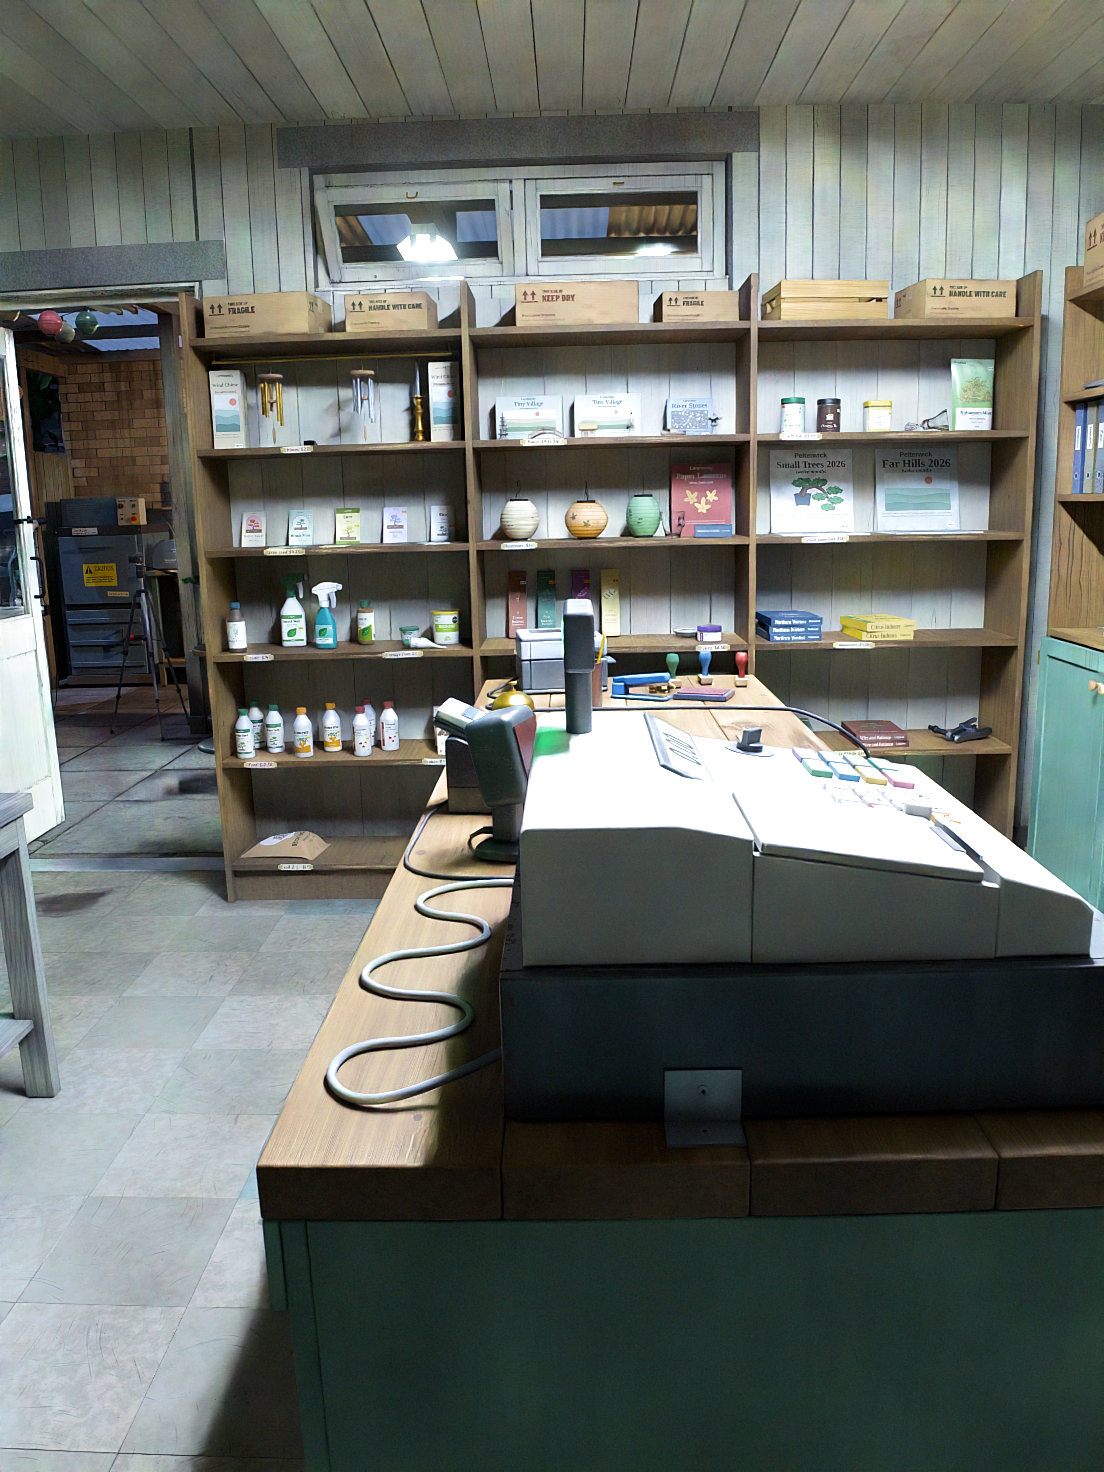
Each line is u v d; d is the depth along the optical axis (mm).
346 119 3528
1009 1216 667
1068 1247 671
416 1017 866
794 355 3652
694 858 686
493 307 3605
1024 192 3527
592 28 2881
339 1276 685
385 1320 691
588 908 694
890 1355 689
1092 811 3093
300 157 3550
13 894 2379
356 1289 687
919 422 3650
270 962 3227
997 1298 679
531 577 3785
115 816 4810
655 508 3548
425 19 2799
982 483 3686
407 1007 884
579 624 883
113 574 8278
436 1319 690
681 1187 667
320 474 3729
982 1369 690
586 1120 714
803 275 3599
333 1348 697
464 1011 870
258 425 3701
